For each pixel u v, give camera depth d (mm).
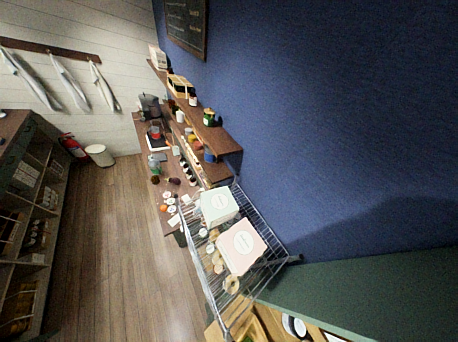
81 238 1466
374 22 262
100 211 1700
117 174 2133
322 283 416
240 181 906
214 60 754
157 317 1222
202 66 890
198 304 1352
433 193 262
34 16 1128
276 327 805
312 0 330
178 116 1223
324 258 517
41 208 1297
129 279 1344
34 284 1084
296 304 412
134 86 1823
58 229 1455
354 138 338
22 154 1265
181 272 1493
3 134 1168
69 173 1935
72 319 1094
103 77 1602
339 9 296
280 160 561
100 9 1273
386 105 280
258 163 689
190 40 894
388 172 305
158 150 1562
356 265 385
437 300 205
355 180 362
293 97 439
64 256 1334
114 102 1797
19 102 1399
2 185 1027
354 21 283
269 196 691
